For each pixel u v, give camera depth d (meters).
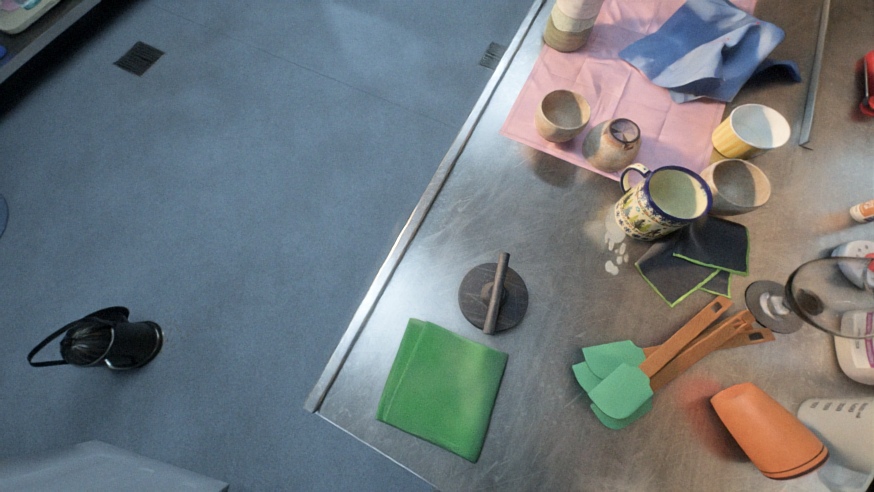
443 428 0.462
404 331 0.518
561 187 0.608
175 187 1.603
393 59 1.871
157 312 1.396
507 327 0.500
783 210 0.586
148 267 1.465
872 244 0.536
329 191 1.584
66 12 1.713
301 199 1.571
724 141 0.610
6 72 1.610
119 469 1.095
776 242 0.566
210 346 1.345
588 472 0.455
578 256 0.562
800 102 0.665
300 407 1.262
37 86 1.830
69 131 1.725
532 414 0.480
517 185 0.611
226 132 1.712
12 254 1.495
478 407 0.465
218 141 1.693
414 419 0.470
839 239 0.566
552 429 0.473
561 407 0.483
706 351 0.491
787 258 0.556
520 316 0.505
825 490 0.445
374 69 1.847
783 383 0.491
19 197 1.595
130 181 1.618
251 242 1.499
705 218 0.572
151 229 1.528
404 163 1.632
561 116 0.643
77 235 1.523
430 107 1.749
